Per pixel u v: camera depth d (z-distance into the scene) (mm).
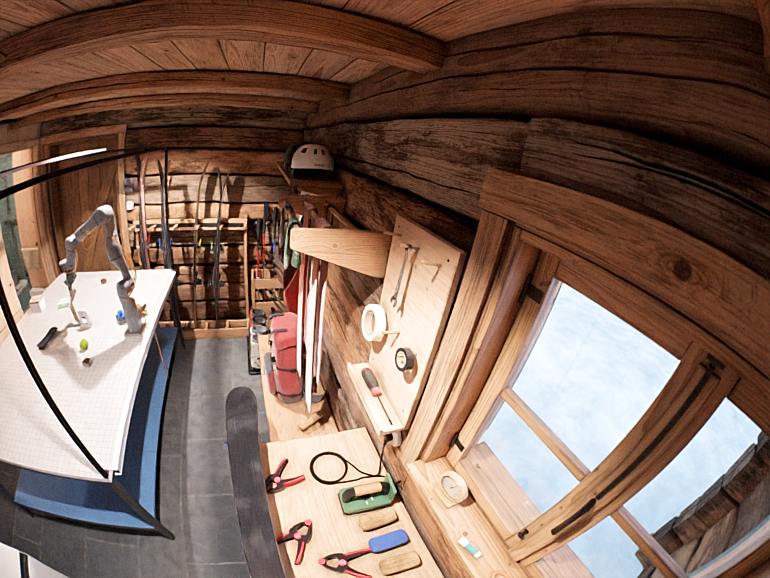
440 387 645
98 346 1155
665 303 250
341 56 842
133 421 1357
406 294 776
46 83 523
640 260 265
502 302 518
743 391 161
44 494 567
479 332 554
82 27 239
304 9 448
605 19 246
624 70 254
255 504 629
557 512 399
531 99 416
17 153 1198
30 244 1638
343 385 1439
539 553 405
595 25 264
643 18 192
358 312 1195
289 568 558
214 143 2194
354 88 1223
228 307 2932
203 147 2233
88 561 499
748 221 144
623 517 278
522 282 518
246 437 832
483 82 507
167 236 1986
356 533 714
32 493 505
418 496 765
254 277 2867
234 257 2739
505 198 465
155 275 1977
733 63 104
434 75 653
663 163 235
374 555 649
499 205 478
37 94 560
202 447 1592
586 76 308
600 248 316
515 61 426
